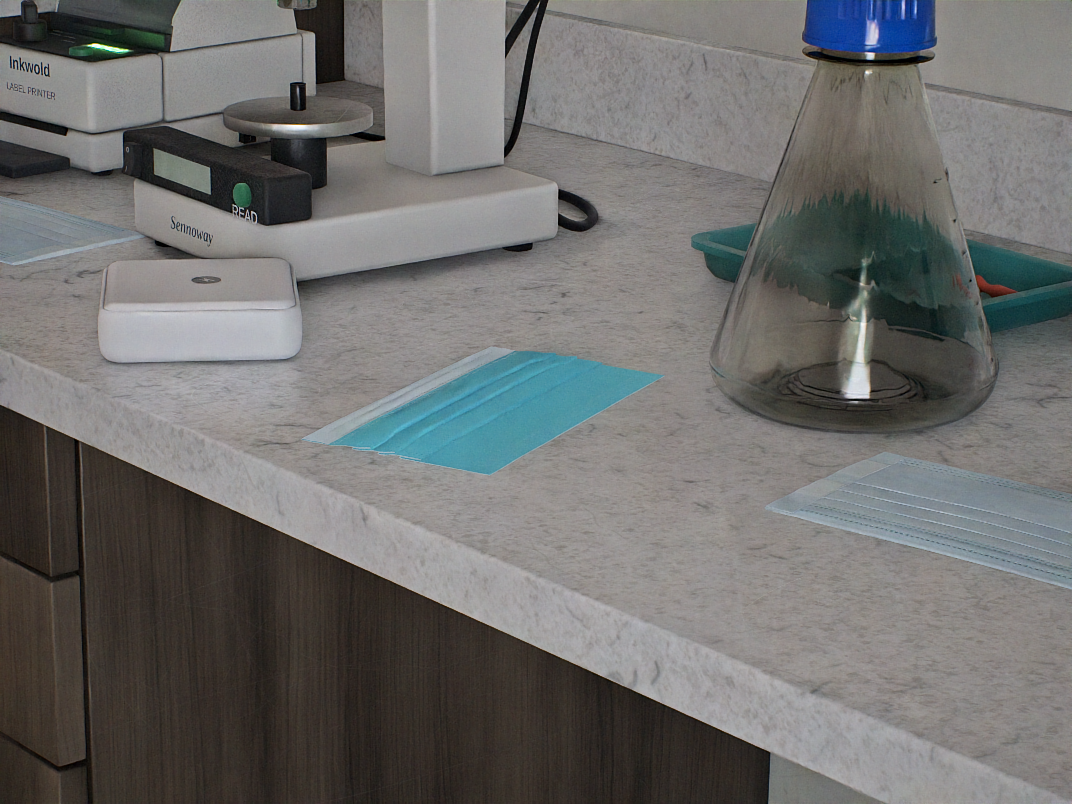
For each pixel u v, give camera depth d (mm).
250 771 1556
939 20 1633
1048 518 1118
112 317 1315
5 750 1510
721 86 1756
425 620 1620
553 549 1087
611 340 1381
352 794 1613
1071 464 1200
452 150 1561
